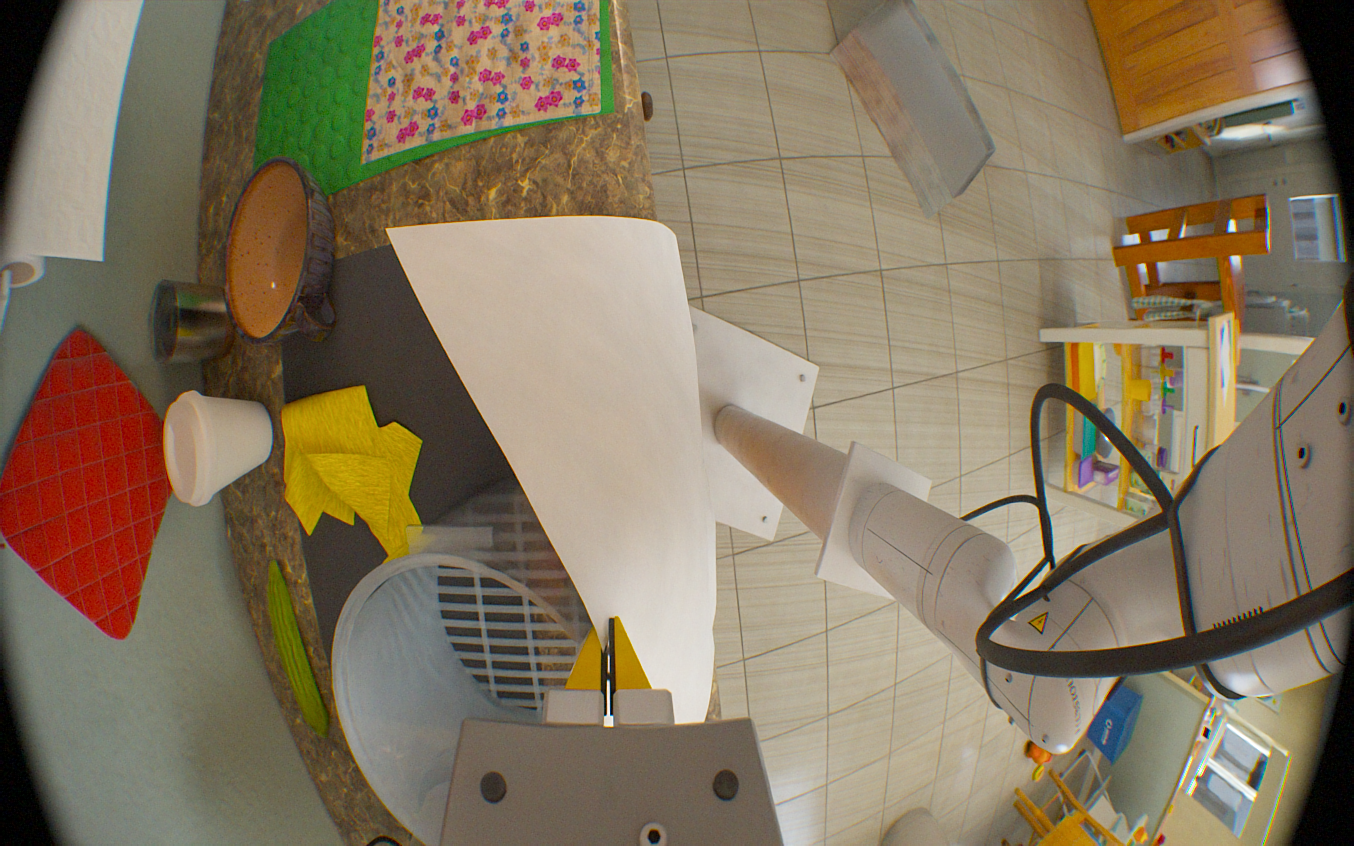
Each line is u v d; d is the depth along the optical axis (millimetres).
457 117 327
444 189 337
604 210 356
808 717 1475
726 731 96
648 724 107
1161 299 807
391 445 352
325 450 336
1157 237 1497
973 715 1603
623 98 345
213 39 249
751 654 1415
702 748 92
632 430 210
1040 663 93
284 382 334
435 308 165
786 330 1309
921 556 342
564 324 217
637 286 311
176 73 198
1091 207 1401
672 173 1225
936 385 1384
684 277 1263
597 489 167
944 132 1198
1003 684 220
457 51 319
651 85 1187
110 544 146
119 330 175
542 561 382
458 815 70
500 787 76
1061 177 1363
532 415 165
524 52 327
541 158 345
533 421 163
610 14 334
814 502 565
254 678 338
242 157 295
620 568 157
